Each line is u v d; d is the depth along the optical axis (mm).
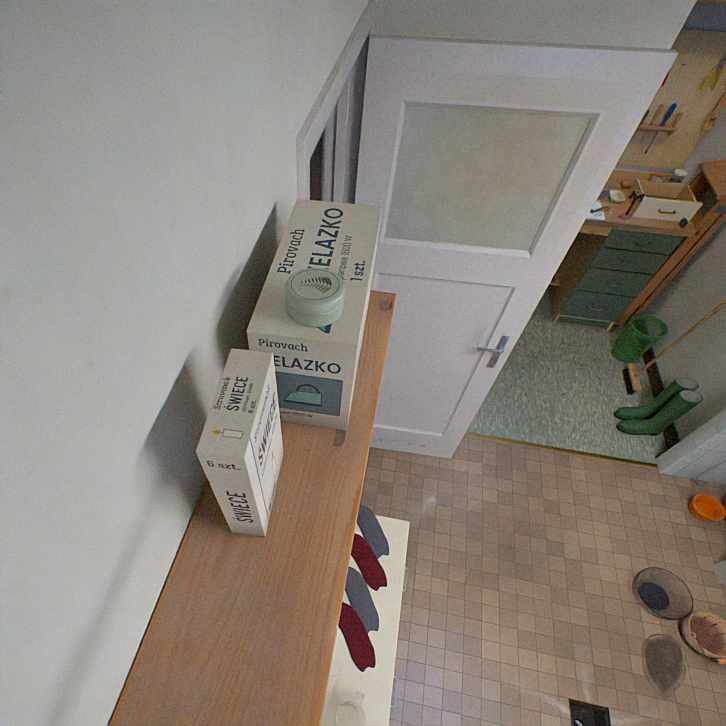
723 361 2562
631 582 2394
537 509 2636
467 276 1699
